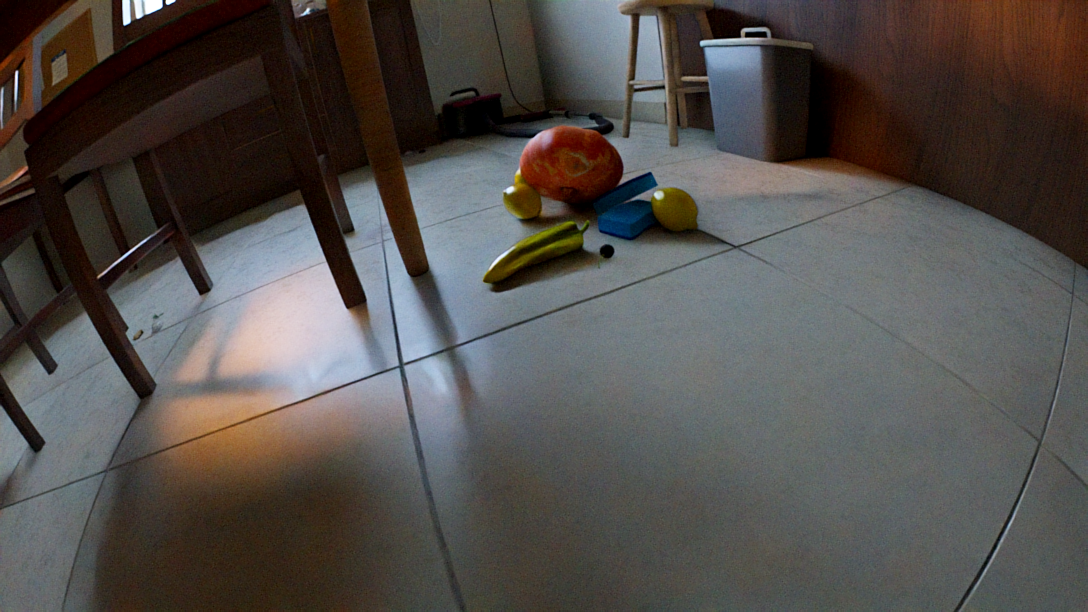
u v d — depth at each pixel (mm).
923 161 625
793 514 215
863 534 185
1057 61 192
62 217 305
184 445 360
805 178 748
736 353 353
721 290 443
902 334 317
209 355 531
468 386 382
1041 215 368
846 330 344
